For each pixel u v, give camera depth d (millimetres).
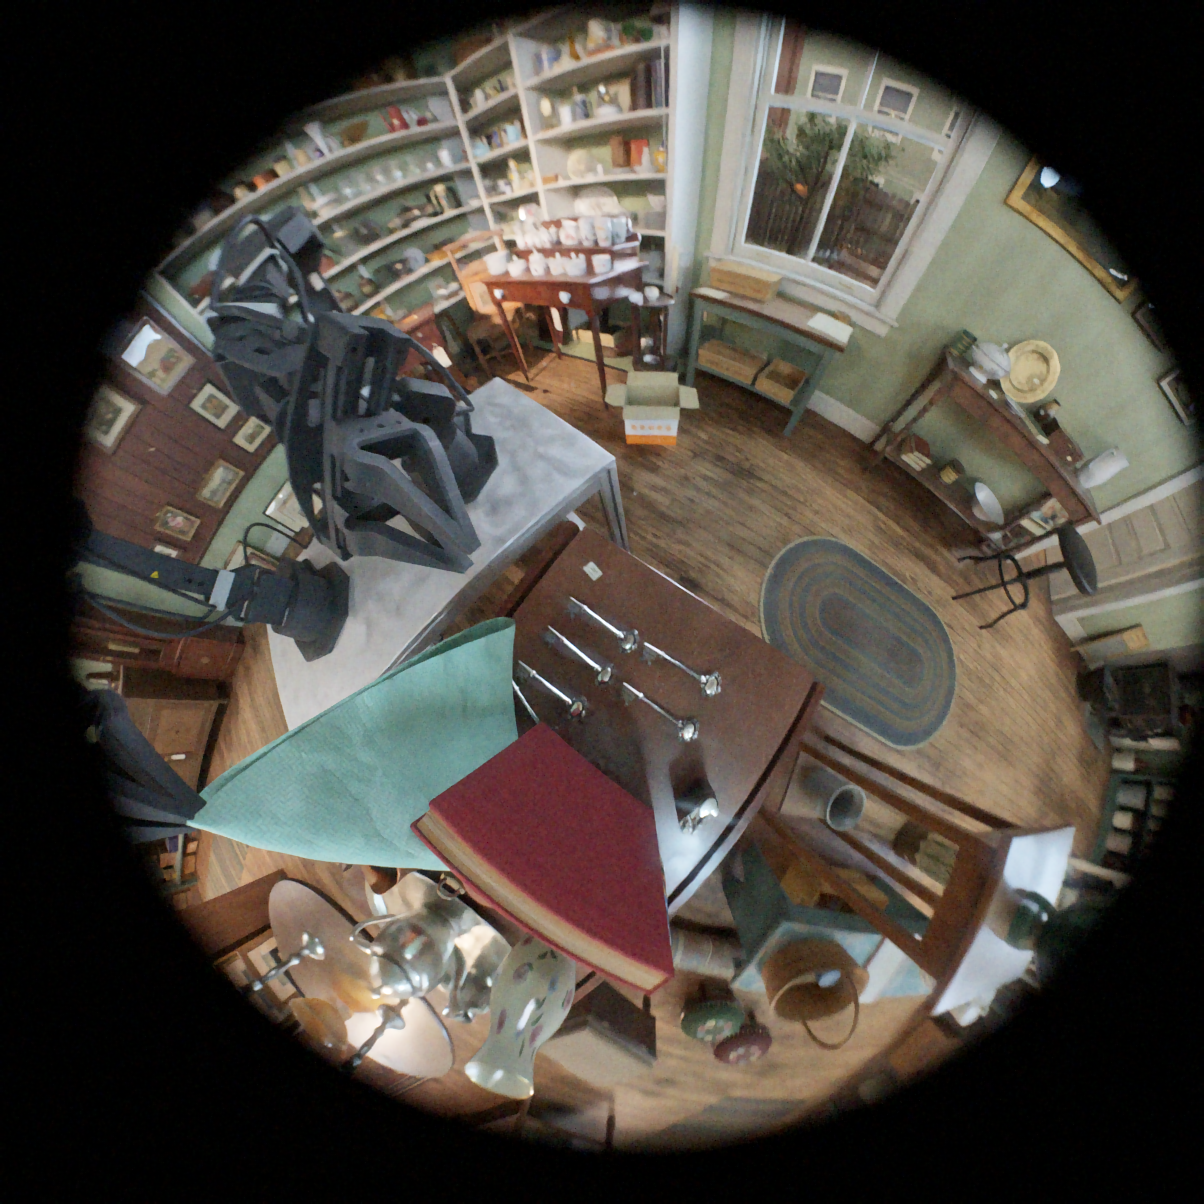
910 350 831
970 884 128
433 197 723
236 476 769
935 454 1130
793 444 1390
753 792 299
